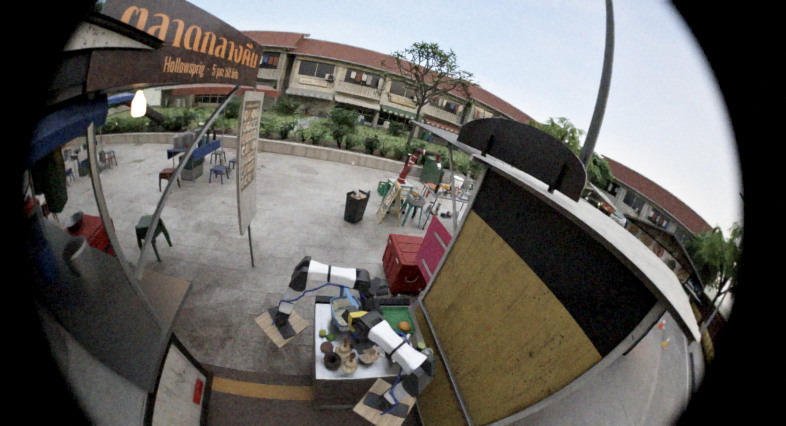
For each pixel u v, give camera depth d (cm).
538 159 66.9
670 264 107.8
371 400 69.8
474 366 81.4
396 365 90.7
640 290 26.2
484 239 95.5
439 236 134.7
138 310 51.3
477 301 92.1
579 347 39.7
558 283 54.8
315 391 85.9
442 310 117.5
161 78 31.9
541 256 64.0
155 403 27.7
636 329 23.1
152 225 51.9
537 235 67.2
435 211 431.4
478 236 99.9
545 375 47.0
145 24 13.8
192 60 42.6
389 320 115.4
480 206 101.2
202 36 40.6
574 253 51.1
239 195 158.4
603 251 41.0
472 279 98.8
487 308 84.8
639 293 26.3
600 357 31.2
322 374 77.6
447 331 108.4
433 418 94.1
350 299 95.7
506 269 79.4
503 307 76.2
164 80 33.6
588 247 46.4
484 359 77.2
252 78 100.7
